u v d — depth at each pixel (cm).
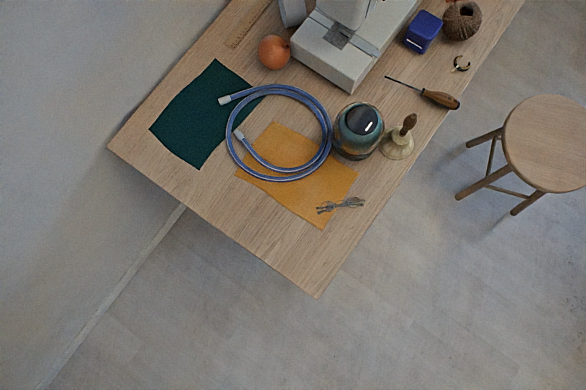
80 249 118.3
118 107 94.0
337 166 96.1
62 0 64.8
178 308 162.4
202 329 161.0
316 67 97.6
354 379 158.5
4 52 61.7
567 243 169.7
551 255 168.6
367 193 95.1
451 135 177.6
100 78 83.2
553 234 170.3
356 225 93.7
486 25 103.8
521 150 129.4
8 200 81.5
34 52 66.2
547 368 160.2
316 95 99.4
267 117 98.1
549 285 166.3
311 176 95.6
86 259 125.2
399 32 103.0
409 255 167.7
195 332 160.8
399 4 96.0
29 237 94.5
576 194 173.7
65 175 92.4
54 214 97.6
